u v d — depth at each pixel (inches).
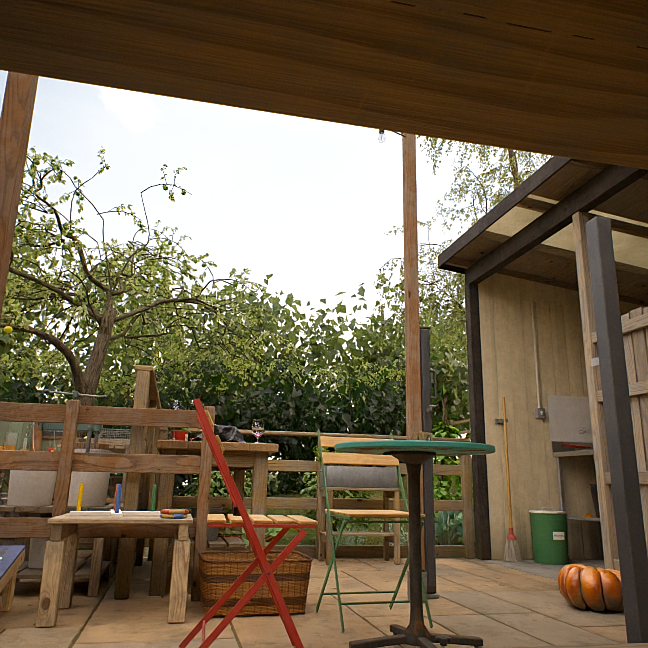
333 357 856.63
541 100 8.01
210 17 6.70
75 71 7.63
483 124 8.56
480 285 224.84
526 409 216.80
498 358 219.19
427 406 137.68
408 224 143.39
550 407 219.04
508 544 198.18
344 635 95.80
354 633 97.16
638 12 6.52
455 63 7.34
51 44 7.17
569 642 94.76
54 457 121.36
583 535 210.10
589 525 211.51
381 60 7.31
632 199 172.45
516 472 210.07
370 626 102.24
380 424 425.12
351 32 6.87
